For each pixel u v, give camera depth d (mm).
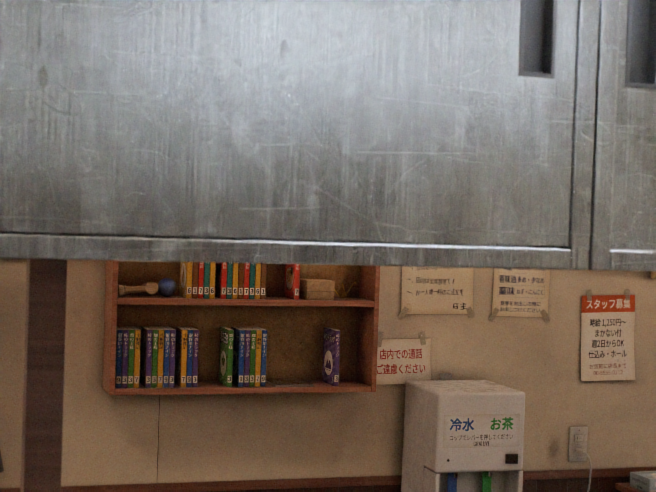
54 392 1554
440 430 3928
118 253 1196
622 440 4477
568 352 4398
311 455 4128
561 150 1337
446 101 1295
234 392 3878
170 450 3986
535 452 4374
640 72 1410
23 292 3830
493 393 3980
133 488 3948
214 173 1225
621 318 4452
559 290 4379
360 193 1271
